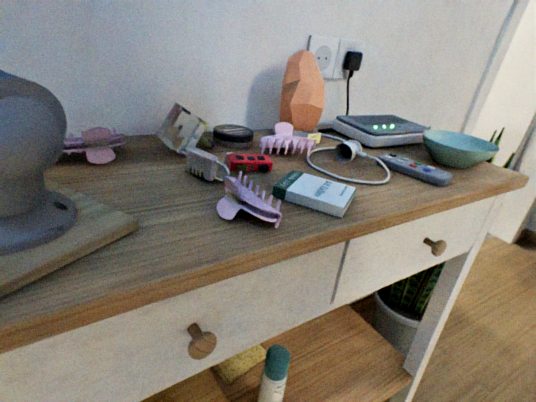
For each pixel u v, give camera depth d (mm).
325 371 927
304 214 453
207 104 696
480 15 1059
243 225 409
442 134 771
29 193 311
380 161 620
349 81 848
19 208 308
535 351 1418
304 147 638
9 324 256
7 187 296
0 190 293
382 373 948
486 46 1146
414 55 976
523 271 1908
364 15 821
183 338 385
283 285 447
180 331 378
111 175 479
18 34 504
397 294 1215
